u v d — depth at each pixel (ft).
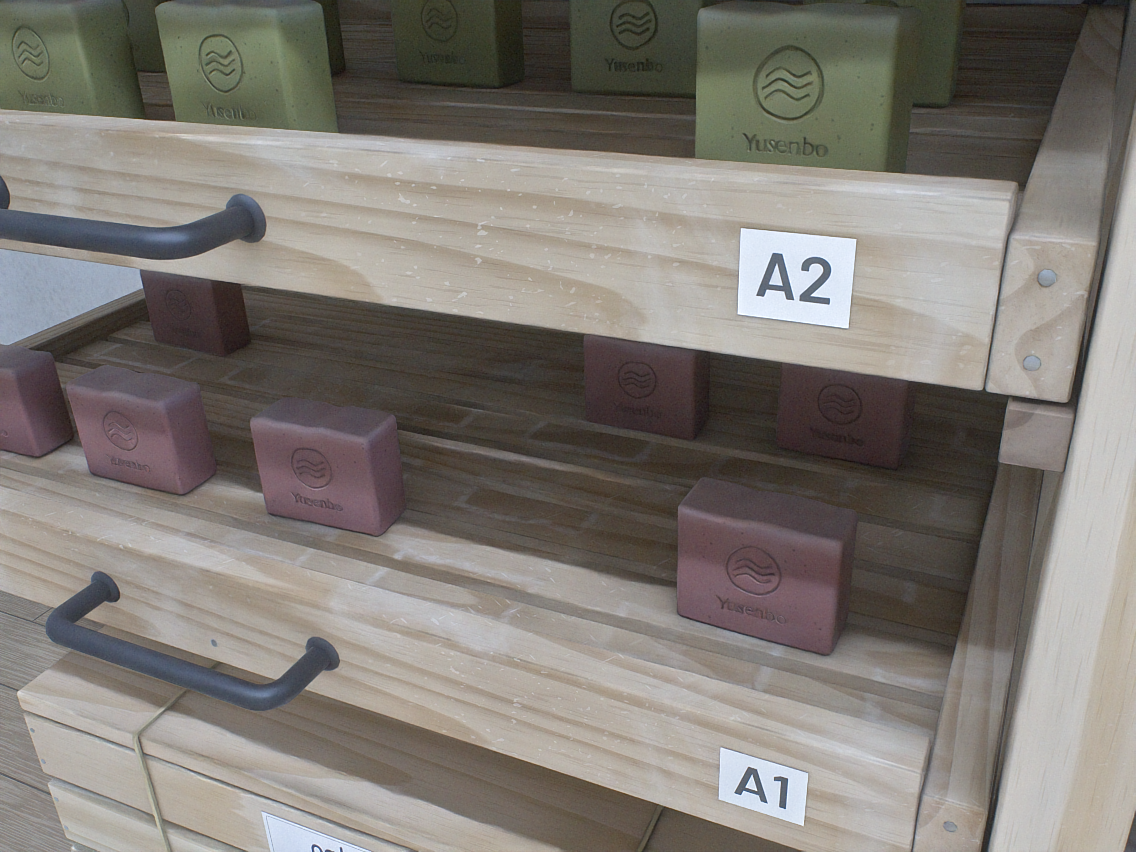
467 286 1.063
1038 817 1.028
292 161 1.090
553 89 1.737
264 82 1.341
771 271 0.919
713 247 0.933
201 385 2.187
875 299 0.891
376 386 2.157
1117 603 0.901
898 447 1.747
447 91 1.753
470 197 1.018
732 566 1.358
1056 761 0.992
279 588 1.407
